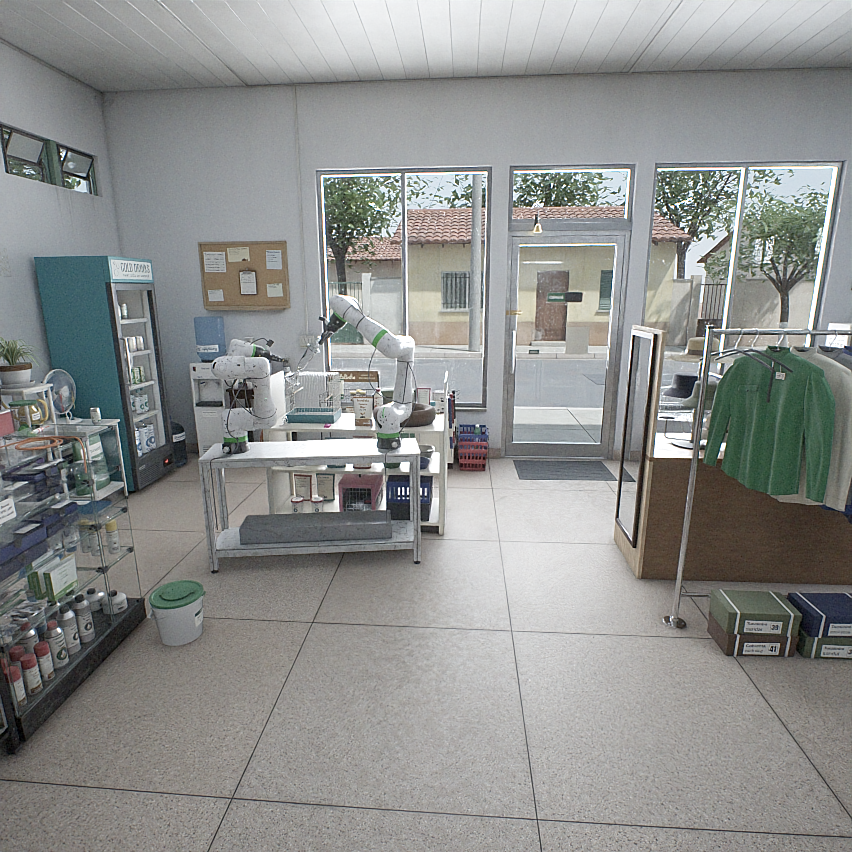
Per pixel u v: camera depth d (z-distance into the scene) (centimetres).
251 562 338.3
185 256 522.0
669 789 182.2
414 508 326.1
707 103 456.3
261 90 481.1
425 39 393.4
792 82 447.6
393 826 170.4
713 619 259.9
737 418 258.3
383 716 215.1
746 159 464.3
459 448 510.0
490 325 515.4
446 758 195.4
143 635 266.4
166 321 539.0
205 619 279.5
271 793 181.9
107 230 505.3
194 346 543.0
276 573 325.0
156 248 522.3
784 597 255.0
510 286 508.3
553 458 543.6
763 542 305.2
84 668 232.8
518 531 379.9
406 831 168.8
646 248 488.0
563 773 188.9
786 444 237.4
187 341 542.3
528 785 184.4
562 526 387.5
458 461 535.9
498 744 201.4
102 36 382.7
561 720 212.5
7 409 353.2
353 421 383.2
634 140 467.6
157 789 183.2
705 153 465.7
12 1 333.6
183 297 531.9
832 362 225.9
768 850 161.5
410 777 187.8
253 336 535.9
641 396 309.7
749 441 254.1
